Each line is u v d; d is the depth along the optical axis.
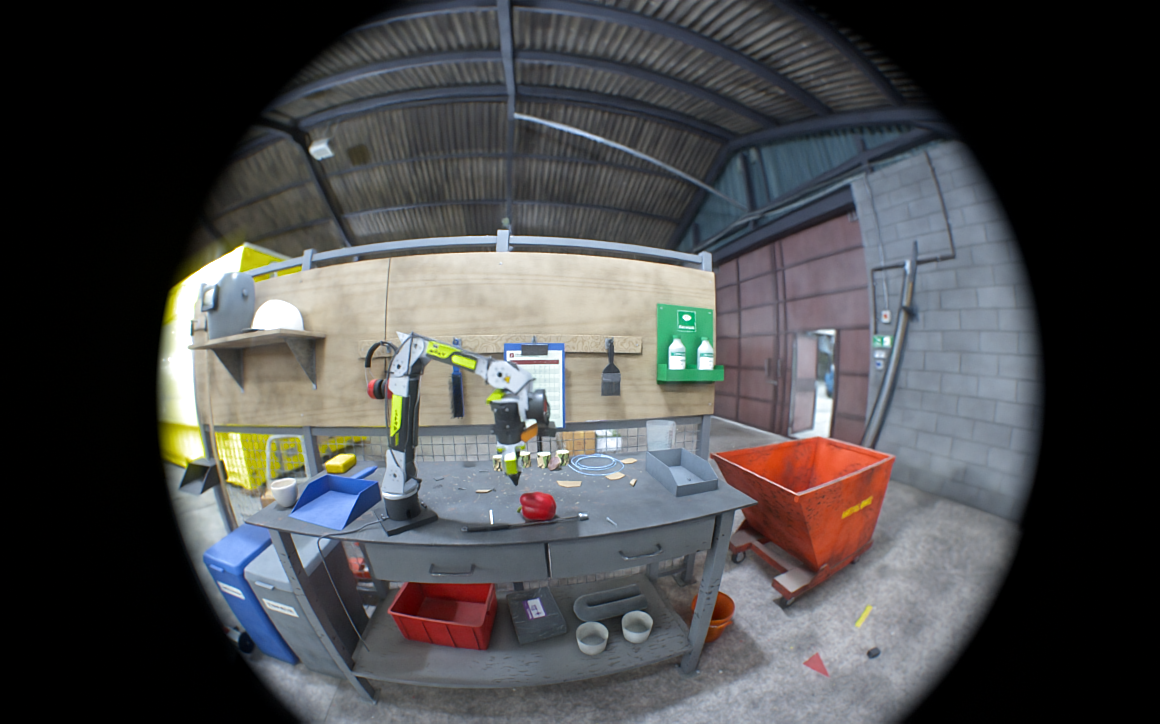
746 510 1.595
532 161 5.097
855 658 0.708
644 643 0.904
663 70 2.688
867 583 1.146
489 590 0.989
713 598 0.837
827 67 1.478
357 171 4.029
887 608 0.901
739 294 5.712
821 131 2.782
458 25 1.502
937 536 1.267
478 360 0.569
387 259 0.944
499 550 0.644
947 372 1.784
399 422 0.572
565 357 1.179
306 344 0.842
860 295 3.051
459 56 2.101
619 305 1.210
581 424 1.253
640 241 7.849
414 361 0.560
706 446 1.417
